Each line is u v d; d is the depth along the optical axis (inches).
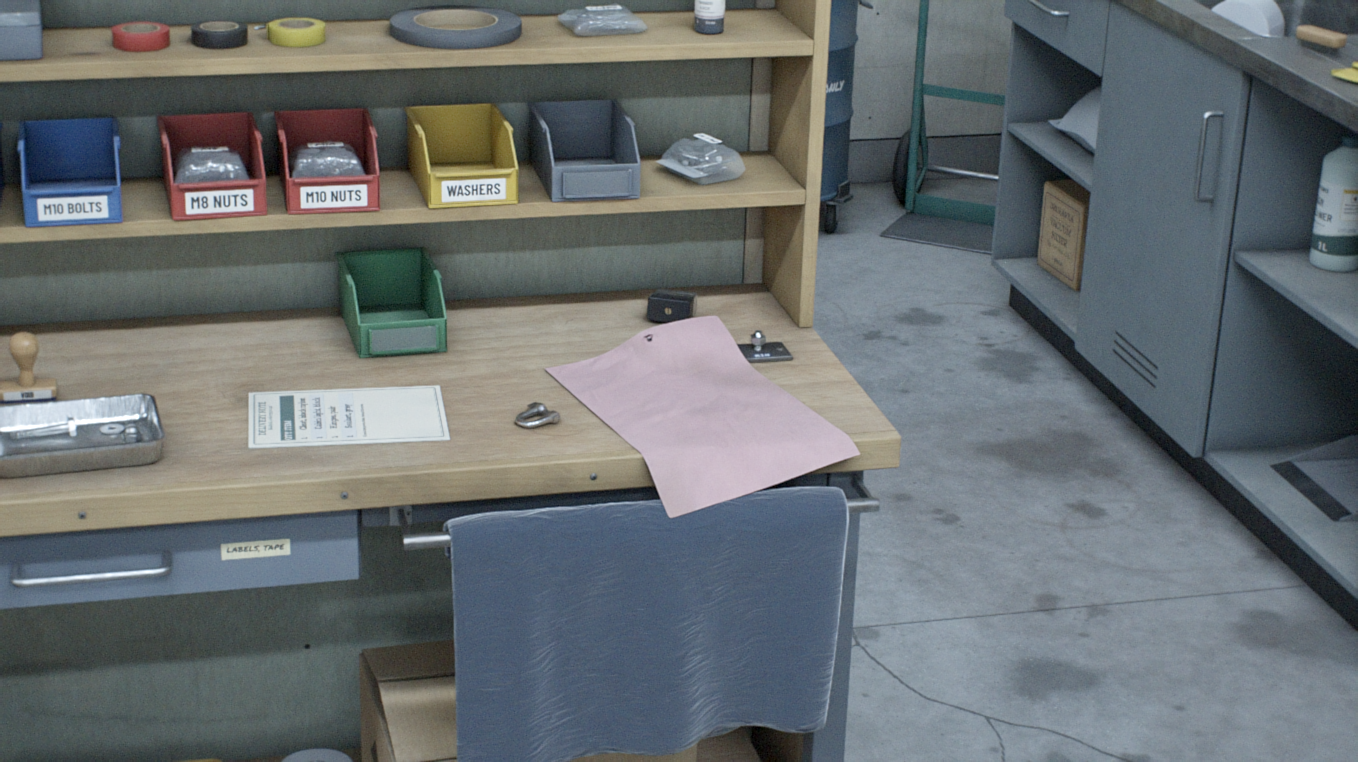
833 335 201.07
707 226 112.01
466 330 106.33
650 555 92.53
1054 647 149.42
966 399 188.29
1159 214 171.28
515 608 91.97
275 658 115.37
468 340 105.15
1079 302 197.22
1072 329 191.05
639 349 102.77
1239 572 160.30
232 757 116.94
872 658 147.36
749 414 97.77
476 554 91.03
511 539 91.21
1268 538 163.78
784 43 102.19
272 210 100.18
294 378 100.32
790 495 94.26
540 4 105.77
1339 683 146.06
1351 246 157.73
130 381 99.47
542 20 104.50
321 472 91.38
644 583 92.93
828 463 94.88
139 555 91.37
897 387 190.28
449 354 103.47
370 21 103.38
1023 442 180.40
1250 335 165.35
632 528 92.35
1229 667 147.60
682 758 104.83
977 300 210.46
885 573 158.61
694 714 95.48
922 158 234.72
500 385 100.24
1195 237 165.75
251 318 106.98
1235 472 164.88
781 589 94.59
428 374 101.19
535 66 106.84
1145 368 175.31
